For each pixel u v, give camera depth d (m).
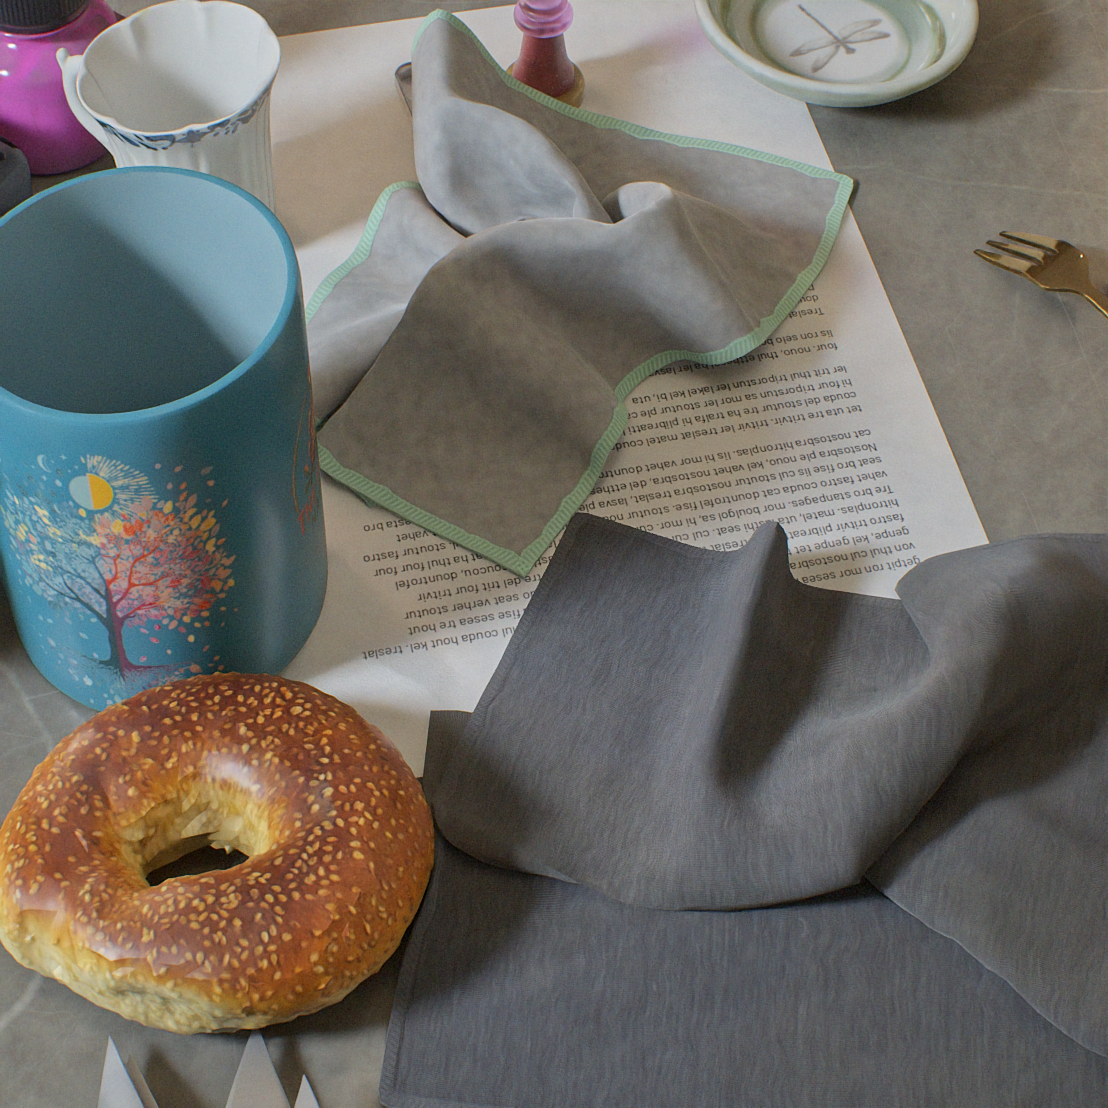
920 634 0.638
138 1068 0.548
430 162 0.722
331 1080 0.552
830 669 0.630
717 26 0.773
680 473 0.678
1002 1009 0.563
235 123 0.689
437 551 0.659
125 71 0.721
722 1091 0.549
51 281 0.615
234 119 0.687
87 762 0.579
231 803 0.577
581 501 0.669
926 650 0.633
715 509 0.669
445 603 0.647
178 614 0.592
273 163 0.766
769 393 0.699
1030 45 0.810
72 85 0.725
